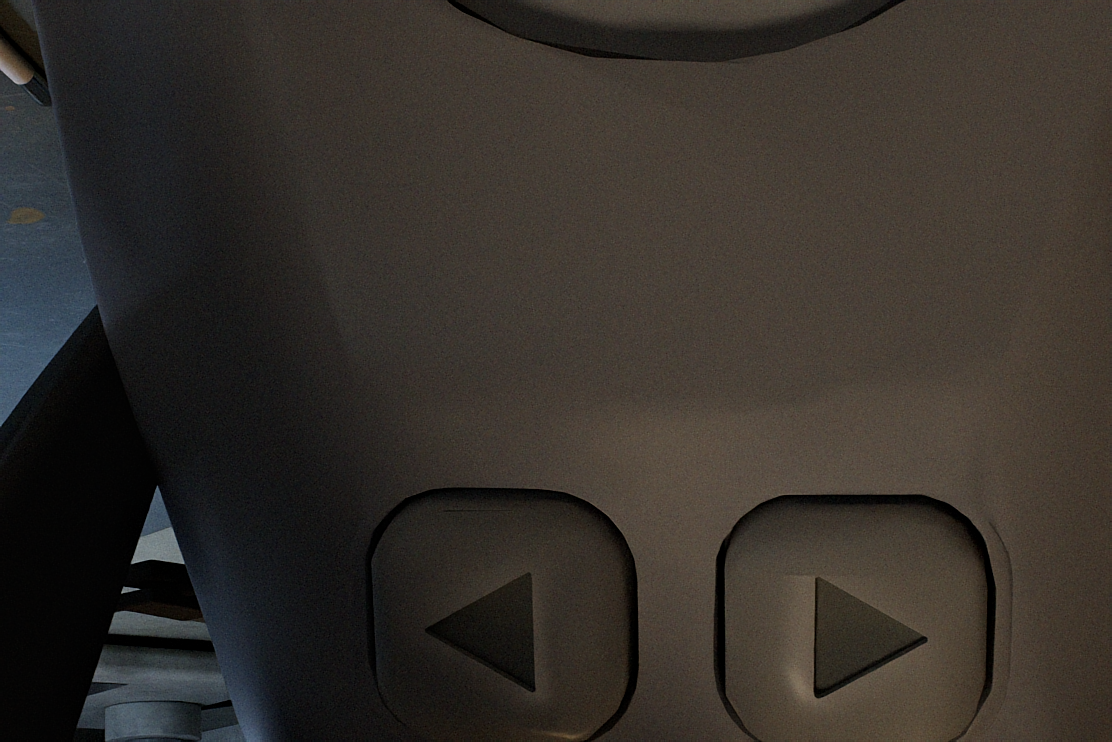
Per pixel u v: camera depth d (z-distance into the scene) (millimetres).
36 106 379
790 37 88
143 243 96
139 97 95
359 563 89
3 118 383
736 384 85
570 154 87
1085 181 85
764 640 86
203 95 92
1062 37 85
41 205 424
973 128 85
